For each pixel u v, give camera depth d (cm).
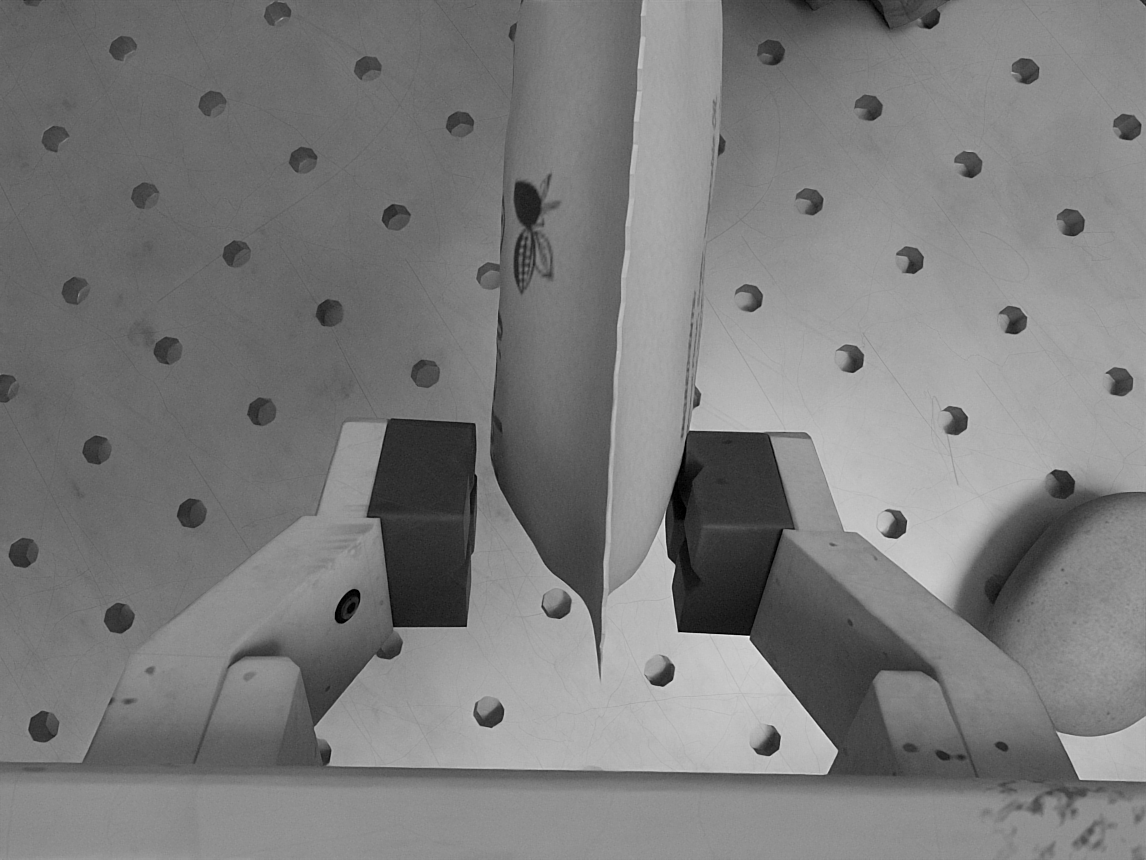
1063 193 38.2
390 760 35.4
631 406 8.1
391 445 9.3
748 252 38.1
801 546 8.5
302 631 8.0
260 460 37.2
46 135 39.7
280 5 40.4
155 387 37.7
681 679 35.7
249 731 6.6
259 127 39.3
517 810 5.5
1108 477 36.5
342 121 39.3
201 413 37.5
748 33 39.5
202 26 40.0
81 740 35.7
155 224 38.7
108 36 40.0
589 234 7.7
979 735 6.9
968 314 37.5
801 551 8.5
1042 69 39.0
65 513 37.0
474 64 39.5
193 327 38.1
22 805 5.4
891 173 38.5
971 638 7.7
